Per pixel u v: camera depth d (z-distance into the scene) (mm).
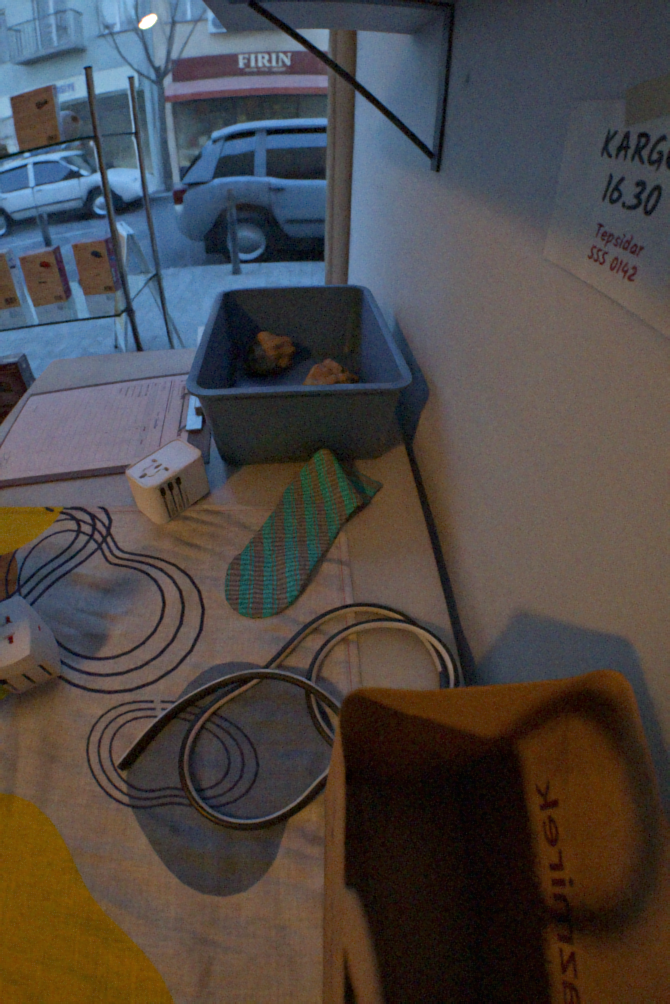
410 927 199
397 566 413
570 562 215
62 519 446
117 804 251
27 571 394
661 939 68
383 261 708
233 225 3427
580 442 205
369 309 595
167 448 456
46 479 489
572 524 214
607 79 133
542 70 178
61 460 513
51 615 360
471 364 353
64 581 388
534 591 254
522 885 154
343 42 812
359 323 660
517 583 278
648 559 155
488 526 329
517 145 227
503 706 139
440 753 194
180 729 297
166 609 373
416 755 195
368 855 235
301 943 192
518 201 241
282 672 319
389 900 213
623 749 113
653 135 118
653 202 129
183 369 681
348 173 1064
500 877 177
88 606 370
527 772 176
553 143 189
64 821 236
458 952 184
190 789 259
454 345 391
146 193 1003
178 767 270
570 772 140
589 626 194
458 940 190
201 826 246
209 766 278
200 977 172
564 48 153
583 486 204
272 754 287
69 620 358
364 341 624
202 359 470
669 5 84
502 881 174
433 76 352
